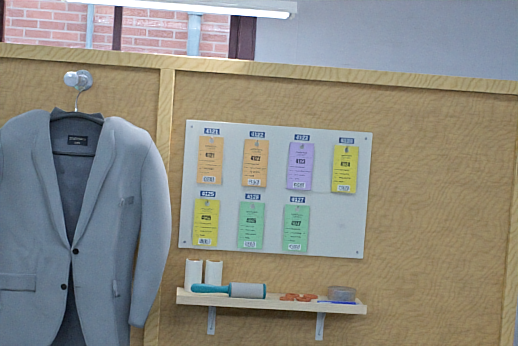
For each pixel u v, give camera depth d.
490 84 3.235
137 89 3.177
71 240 3.118
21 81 3.149
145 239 3.042
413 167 3.259
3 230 3.044
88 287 3.034
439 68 5.786
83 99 3.167
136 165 3.048
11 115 3.155
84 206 3.020
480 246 3.295
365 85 3.227
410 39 5.762
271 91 3.207
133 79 3.173
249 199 3.215
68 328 3.143
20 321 3.062
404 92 3.238
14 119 3.029
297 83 3.211
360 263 3.270
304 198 3.227
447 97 3.249
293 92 3.213
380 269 3.277
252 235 3.212
